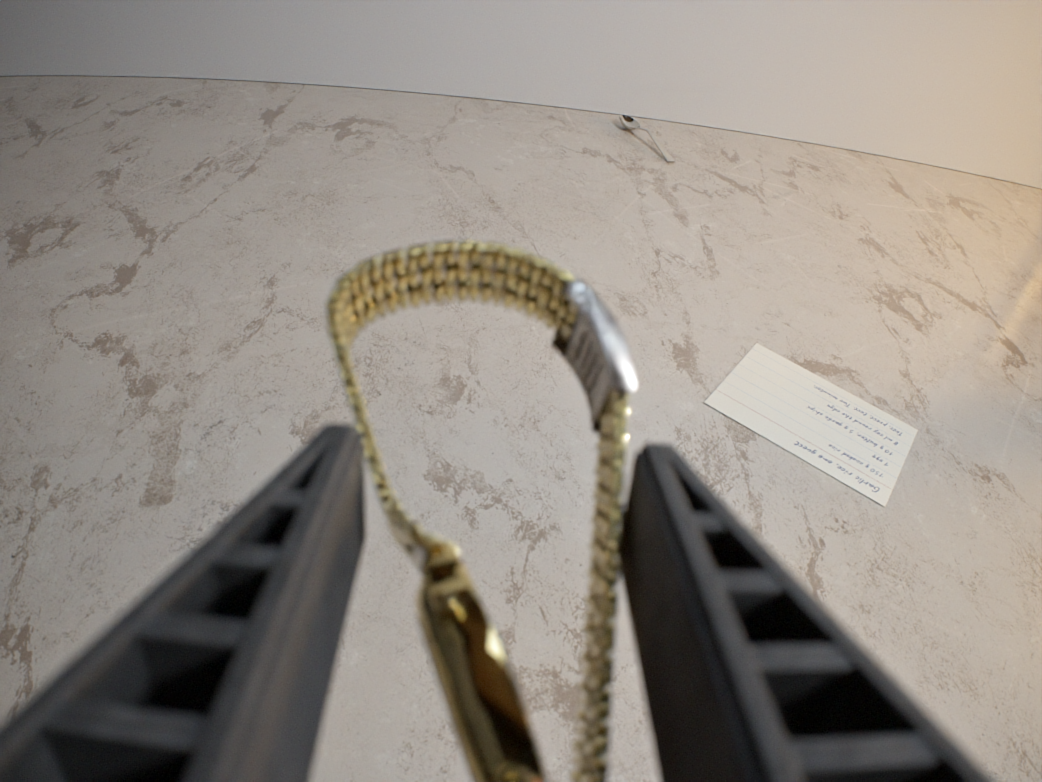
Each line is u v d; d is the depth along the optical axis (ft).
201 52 2.858
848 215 2.734
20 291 1.722
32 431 1.392
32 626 1.086
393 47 2.918
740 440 1.670
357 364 1.688
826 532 1.490
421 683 1.134
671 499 0.269
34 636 1.074
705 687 0.196
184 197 2.163
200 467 1.395
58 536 1.222
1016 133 3.274
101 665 0.170
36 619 1.096
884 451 1.708
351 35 2.870
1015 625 1.355
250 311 1.782
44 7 2.640
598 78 3.060
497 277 0.387
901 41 2.967
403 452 1.503
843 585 1.389
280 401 1.563
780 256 2.381
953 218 2.917
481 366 1.742
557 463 1.539
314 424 1.526
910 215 2.850
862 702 0.189
